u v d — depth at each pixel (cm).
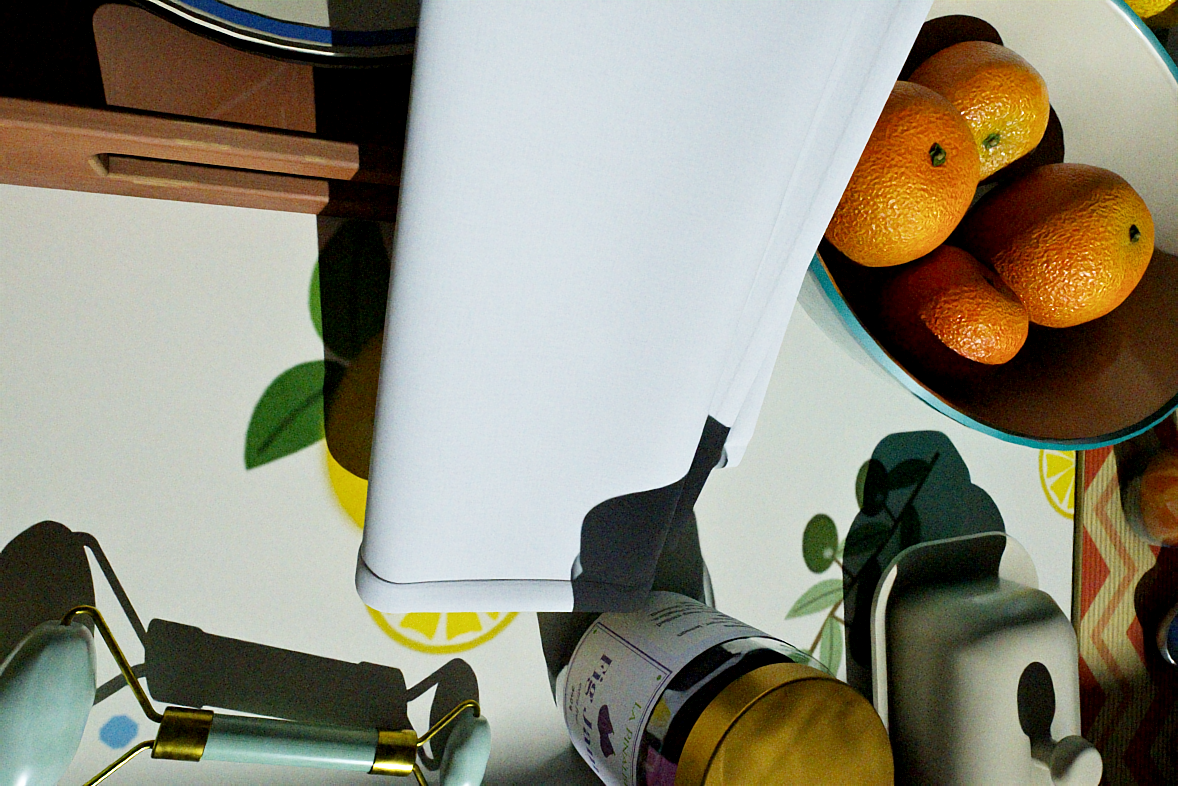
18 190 22.3
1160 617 43.2
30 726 20.0
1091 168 31.7
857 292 34.1
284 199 23.6
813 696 20.6
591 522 23.3
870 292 34.4
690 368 20.9
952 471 37.3
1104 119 34.9
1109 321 36.1
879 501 35.4
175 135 18.8
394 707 26.4
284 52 22.8
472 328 18.8
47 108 17.8
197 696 24.0
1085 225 30.4
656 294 19.9
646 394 21.2
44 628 21.0
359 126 25.6
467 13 15.4
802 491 33.6
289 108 24.7
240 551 24.6
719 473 31.9
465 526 21.9
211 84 23.8
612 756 23.2
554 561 23.7
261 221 25.0
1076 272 30.9
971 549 35.9
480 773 26.1
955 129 27.3
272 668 24.9
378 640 26.3
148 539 23.5
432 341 18.7
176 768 23.7
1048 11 31.8
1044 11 31.8
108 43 22.7
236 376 24.6
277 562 25.0
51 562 22.5
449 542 21.9
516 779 28.2
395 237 18.1
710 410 25.2
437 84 16.0
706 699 22.9
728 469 32.1
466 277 18.1
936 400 26.5
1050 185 31.4
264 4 22.1
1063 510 40.6
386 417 20.0
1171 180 34.8
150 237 23.7
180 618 23.8
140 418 23.5
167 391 23.8
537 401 20.8
